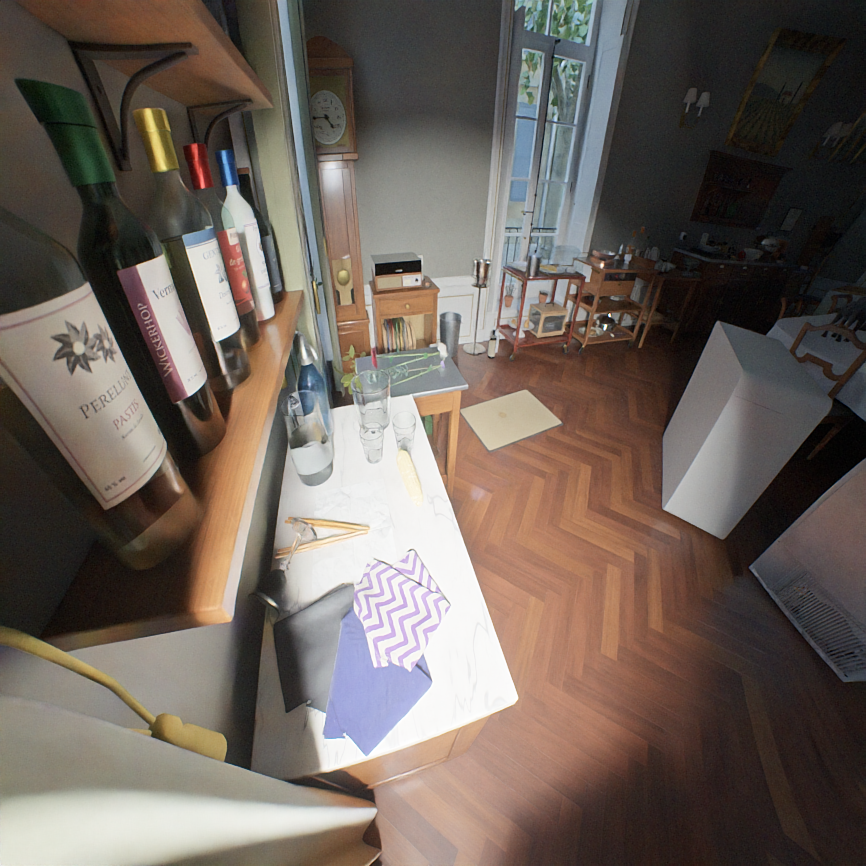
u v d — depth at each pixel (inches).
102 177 7.79
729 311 143.28
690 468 58.91
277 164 28.46
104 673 9.26
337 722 17.78
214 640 17.14
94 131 7.42
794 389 42.83
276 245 31.73
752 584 53.11
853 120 124.96
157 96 15.66
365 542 28.06
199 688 14.70
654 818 32.07
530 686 44.56
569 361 124.05
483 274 111.70
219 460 12.97
